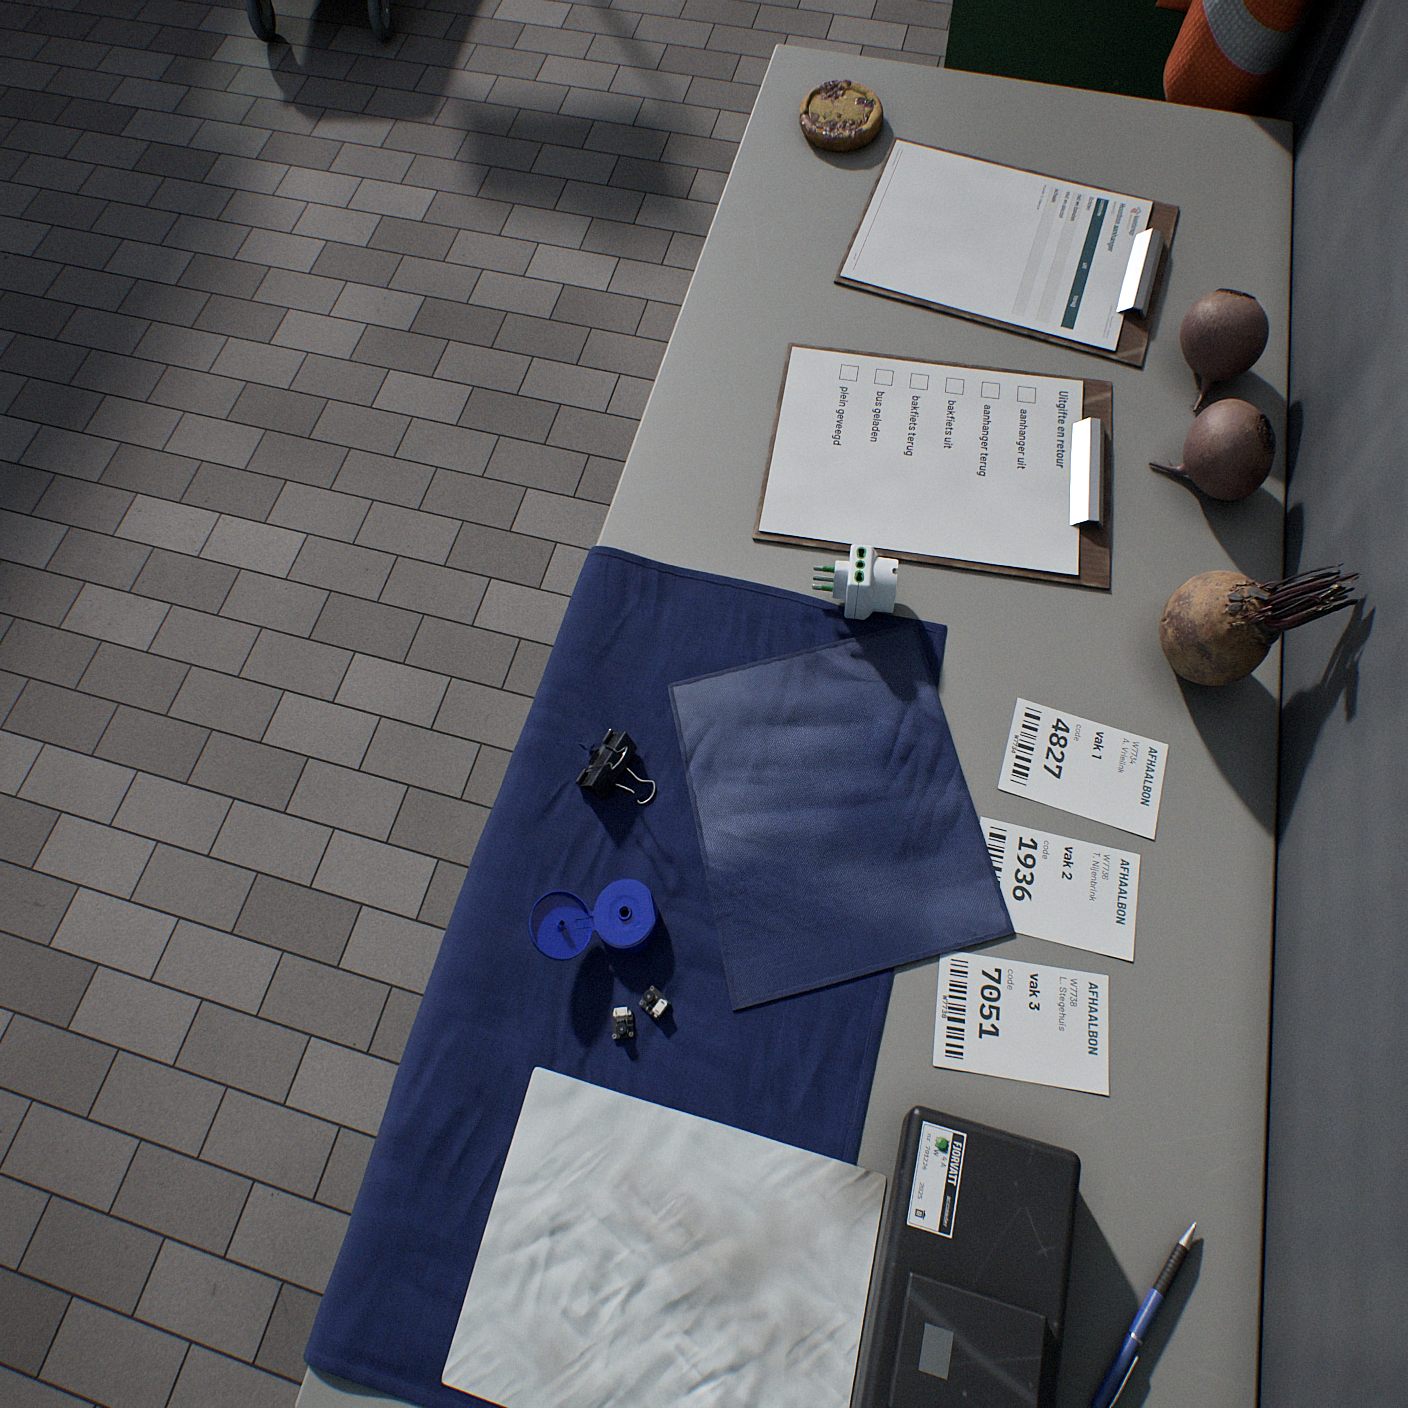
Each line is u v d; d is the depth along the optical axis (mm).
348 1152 1600
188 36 2826
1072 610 898
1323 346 926
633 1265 696
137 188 2567
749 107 2604
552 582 2026
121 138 2652
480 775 1860
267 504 2134
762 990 769
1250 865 798
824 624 900
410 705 1924
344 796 1852
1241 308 934
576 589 929
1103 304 1041
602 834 827
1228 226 1087
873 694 868
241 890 1785
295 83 2719
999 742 849
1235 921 780
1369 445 783
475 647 1971
